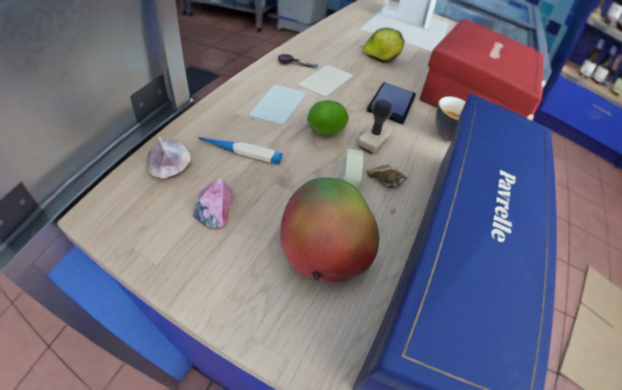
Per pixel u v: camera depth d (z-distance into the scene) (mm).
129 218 396
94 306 524
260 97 569
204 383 1042
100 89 402
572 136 2135
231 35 2591
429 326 218
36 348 1003
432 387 193
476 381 195
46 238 381
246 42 2519
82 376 980
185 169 453
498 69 511
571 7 1787
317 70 642
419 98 607
